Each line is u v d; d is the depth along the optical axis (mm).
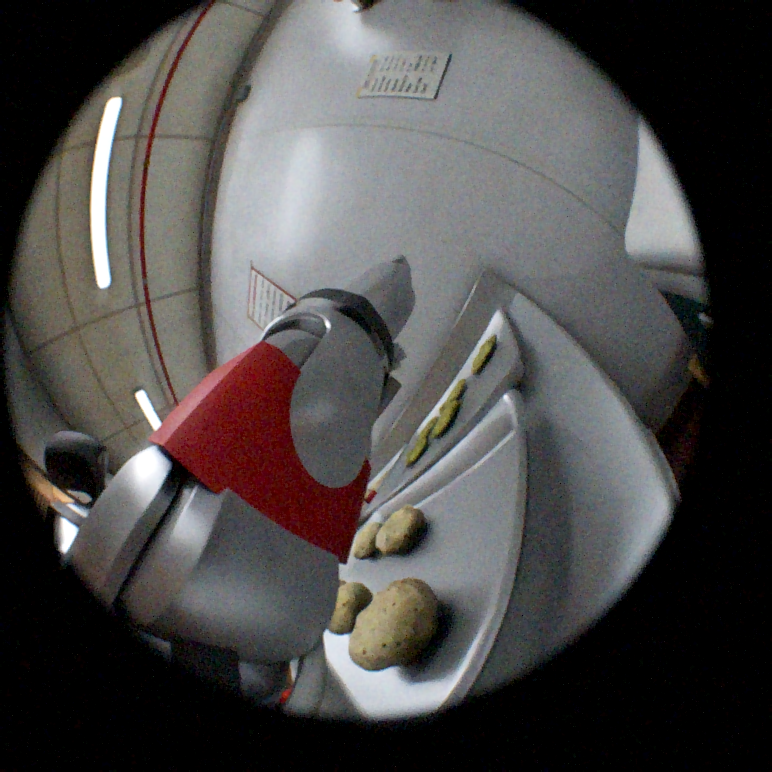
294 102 546
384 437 800
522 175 306
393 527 159
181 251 1236
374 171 511
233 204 971
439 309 543
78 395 687
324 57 388
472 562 71
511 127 263
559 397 98
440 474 200
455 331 509
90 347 762
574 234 277
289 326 96
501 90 218
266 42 426
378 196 534
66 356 545
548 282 355
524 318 265
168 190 878
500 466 123
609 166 136
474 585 54
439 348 574
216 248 1228
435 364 567
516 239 373
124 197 613
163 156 687
